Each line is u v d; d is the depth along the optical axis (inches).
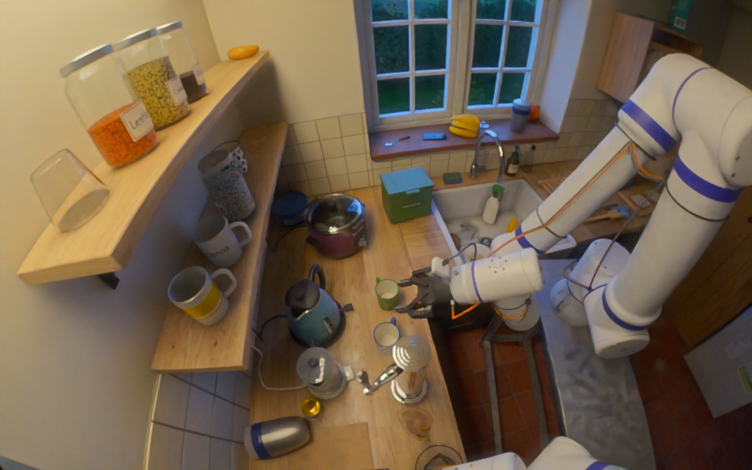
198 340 17.67
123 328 14.81
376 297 39.48
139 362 15.43
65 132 11.36
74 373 9.92
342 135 48.78
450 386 60.62
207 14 30.75
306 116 45.39
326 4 33.45
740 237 37.82
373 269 43.03
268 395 30.32
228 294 19.51
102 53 9.16
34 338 7.99
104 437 10.21
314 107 44.51
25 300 7.96
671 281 15.85
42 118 9.45
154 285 19.07
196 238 20.79
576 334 32.21
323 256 45.58
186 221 25.20
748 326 32.55
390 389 30.39
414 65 51.25
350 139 49.61
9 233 7.48
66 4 9.11
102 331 12.93
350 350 34.15
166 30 15.35
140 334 16.31
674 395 47.08
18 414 5.48
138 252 17.84
